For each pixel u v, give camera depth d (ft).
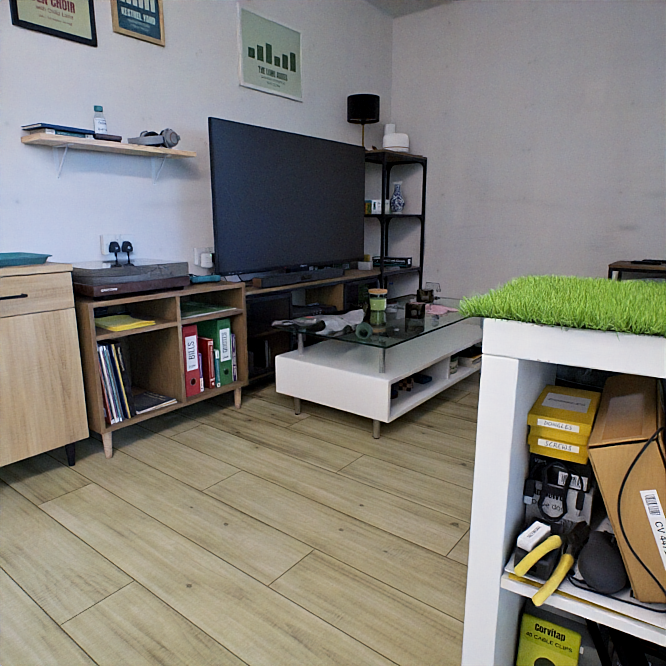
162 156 7.770
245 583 4.294
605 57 10.016
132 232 7.835
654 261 9.623
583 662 2.984
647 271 9.060
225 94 8.869
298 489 5.783
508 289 2.782
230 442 6.991
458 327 9.895
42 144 6.609
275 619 3.909
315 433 7.287
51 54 6.610
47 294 5.656
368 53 11.942
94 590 4.211
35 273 5.519
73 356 5.980
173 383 7.267
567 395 2.823
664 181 9.783
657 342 1.919
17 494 5.669
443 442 7.001
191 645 3.671
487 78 11.435
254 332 8.609
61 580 4.326
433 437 7.160
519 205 11.489
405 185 13.122
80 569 4.462
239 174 8.401
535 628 3.044
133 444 6.924
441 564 4.533
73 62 6.835
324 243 10.406
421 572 4.431
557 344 2.106
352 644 3.681
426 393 7.727
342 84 11.342
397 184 11.952
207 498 5.594
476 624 2.555
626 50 9.791
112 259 7.638
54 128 6.267
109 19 7.134
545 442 2.561
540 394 2.842
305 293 11.146
